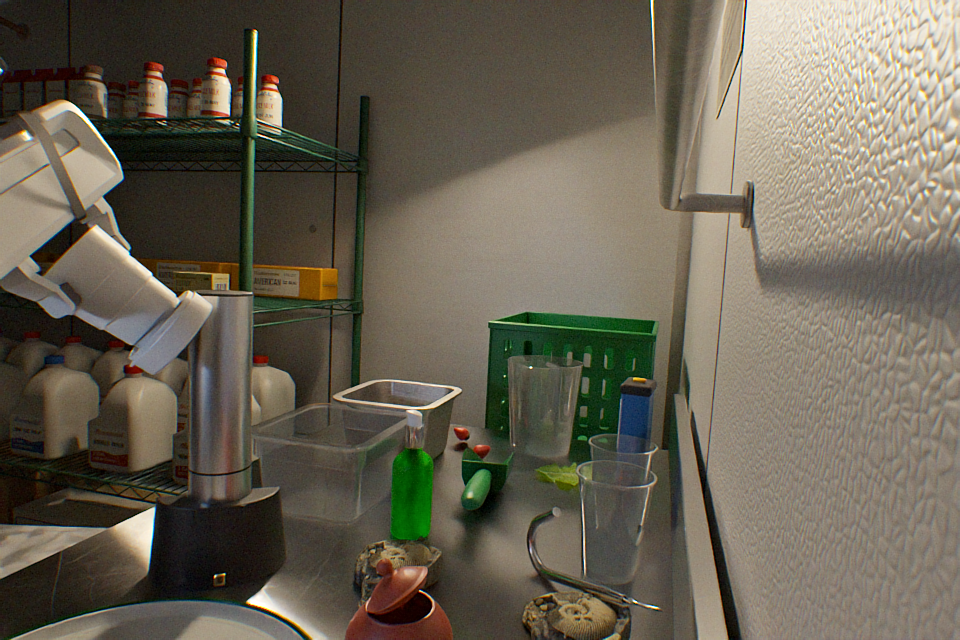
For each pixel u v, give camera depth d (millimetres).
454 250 1709
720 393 616
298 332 1858
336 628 503
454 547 658
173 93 1462
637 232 1577
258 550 571
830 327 242
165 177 1940
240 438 567
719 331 674
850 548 198
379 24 1713
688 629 386
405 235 1743
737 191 604
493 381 1249
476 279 1699
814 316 268
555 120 1608
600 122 1579
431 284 1734
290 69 1795
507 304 1682
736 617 405
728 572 459
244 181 1241
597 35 1563
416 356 1764
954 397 137
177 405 1716
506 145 1647
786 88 377
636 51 1541
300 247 1833
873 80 211
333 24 1749
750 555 374
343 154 1773
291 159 1818
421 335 1755
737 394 493
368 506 754
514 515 751
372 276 1780
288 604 533
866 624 178
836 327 234
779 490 310
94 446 1449
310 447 970
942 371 144
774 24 442
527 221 1649
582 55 1576
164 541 548
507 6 1616
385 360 1790
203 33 1862
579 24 1572
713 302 779
